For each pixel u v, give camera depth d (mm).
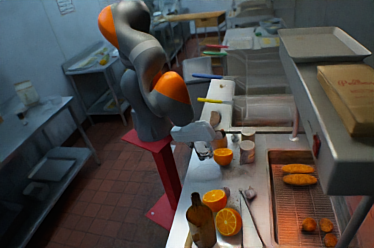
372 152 339
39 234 1925
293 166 1101
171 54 5053
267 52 1795
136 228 1876
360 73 486
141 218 1951
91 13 3386
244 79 1926
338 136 383
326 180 382
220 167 1108
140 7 878
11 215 1830
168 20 4355
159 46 848
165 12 5759
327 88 489
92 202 2173
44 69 2572
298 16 2068
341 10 1075
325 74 505
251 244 779
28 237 1634
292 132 1251
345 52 680
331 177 365
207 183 1031
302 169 1079
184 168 2372
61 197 2279
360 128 361
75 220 2018
